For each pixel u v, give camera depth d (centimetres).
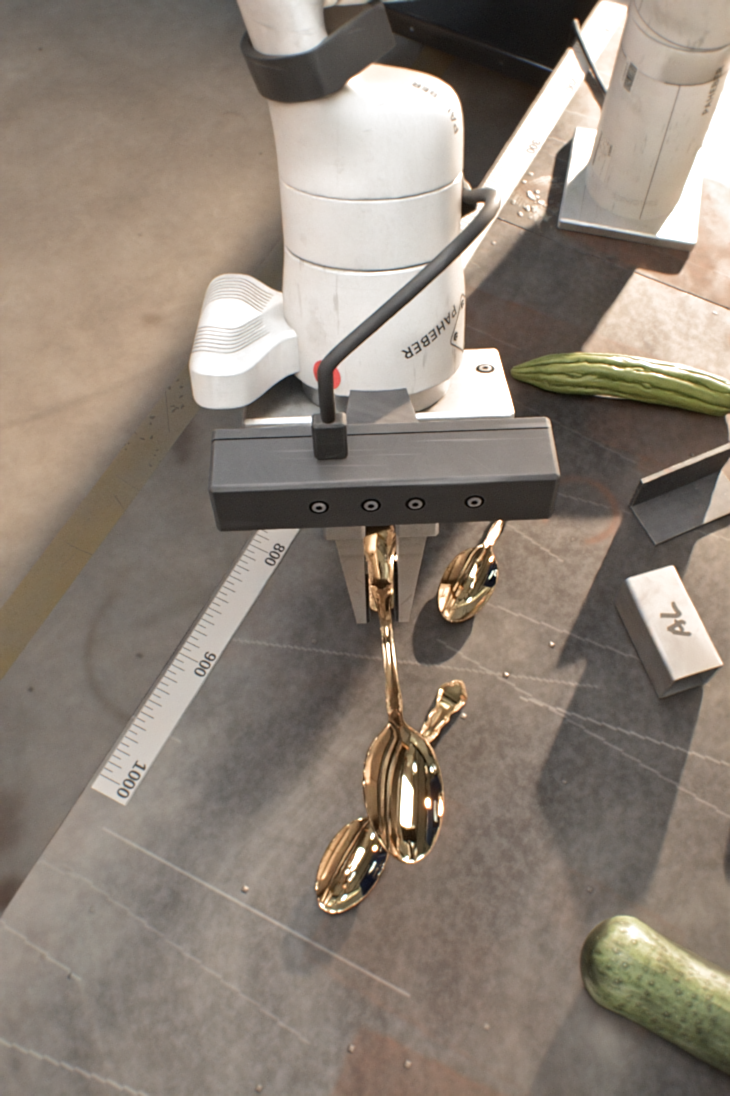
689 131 86.2
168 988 64.4
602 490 82.4
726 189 98.4
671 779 71.7
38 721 162.2
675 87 82.1
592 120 102.1
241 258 207.8
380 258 38.3
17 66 231.3
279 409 43.5
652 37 79.7
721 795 71.3
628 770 71.9
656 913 67.6
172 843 68.5
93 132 222.6
